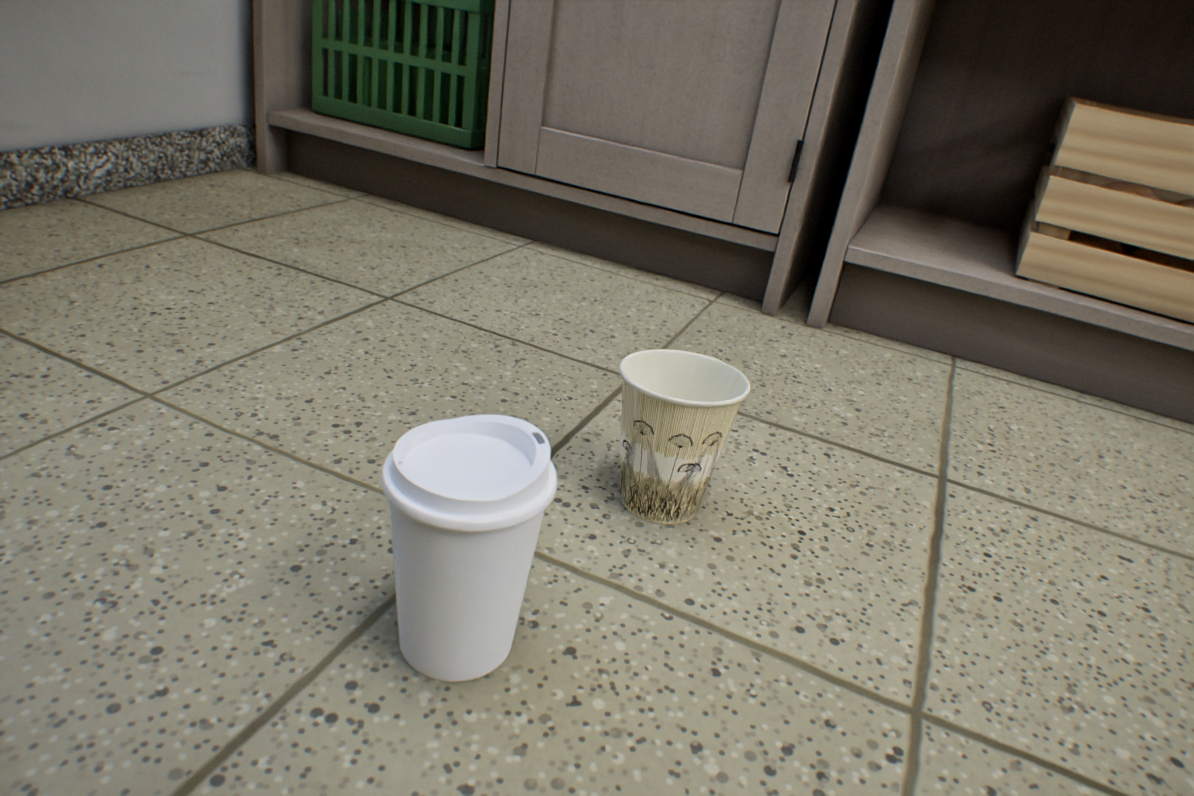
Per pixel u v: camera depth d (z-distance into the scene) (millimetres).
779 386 831
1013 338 950
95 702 380
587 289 1021
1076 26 1072
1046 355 941
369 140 1195
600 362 822
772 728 428
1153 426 878
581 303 972
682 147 1009
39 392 620
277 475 569
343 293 890
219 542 497
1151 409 912
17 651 400
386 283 937
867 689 463
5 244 881
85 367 665
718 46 950
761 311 1032
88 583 449
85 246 908
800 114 931
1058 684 486
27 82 969
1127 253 971
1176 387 894
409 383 721
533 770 384
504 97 1077
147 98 1124
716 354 886
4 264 831
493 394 724
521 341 842
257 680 408
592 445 667
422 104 1203
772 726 429
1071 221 888
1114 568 611
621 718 420
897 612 529
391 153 1187
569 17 1011
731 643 481
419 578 393
